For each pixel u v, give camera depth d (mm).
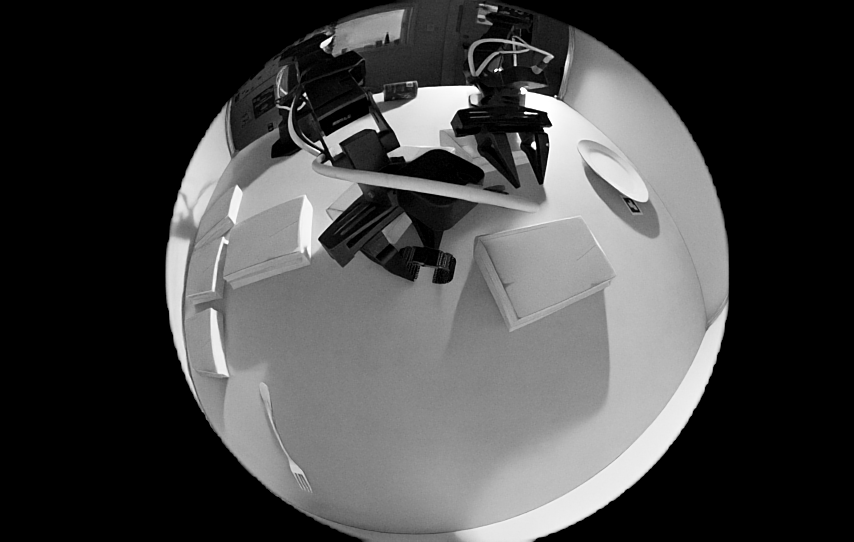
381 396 255
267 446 180
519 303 276
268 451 175
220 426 138
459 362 281
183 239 246
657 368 271
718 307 227
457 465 218
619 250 379
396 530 136
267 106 846
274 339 269
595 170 454
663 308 327
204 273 255
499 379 273
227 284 295
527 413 252
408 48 1358
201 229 303
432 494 192
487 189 140
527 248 310
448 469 214
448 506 181
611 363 281
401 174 153
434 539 112
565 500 152
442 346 288
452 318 305
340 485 180
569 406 255
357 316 298
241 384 222
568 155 509
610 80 419
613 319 314
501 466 217
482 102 295
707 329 284
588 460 207
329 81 138
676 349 284
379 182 108
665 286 352
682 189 376
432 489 197
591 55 376
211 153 311
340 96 143
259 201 387
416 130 502
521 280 289
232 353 242
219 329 242
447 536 125
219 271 279
